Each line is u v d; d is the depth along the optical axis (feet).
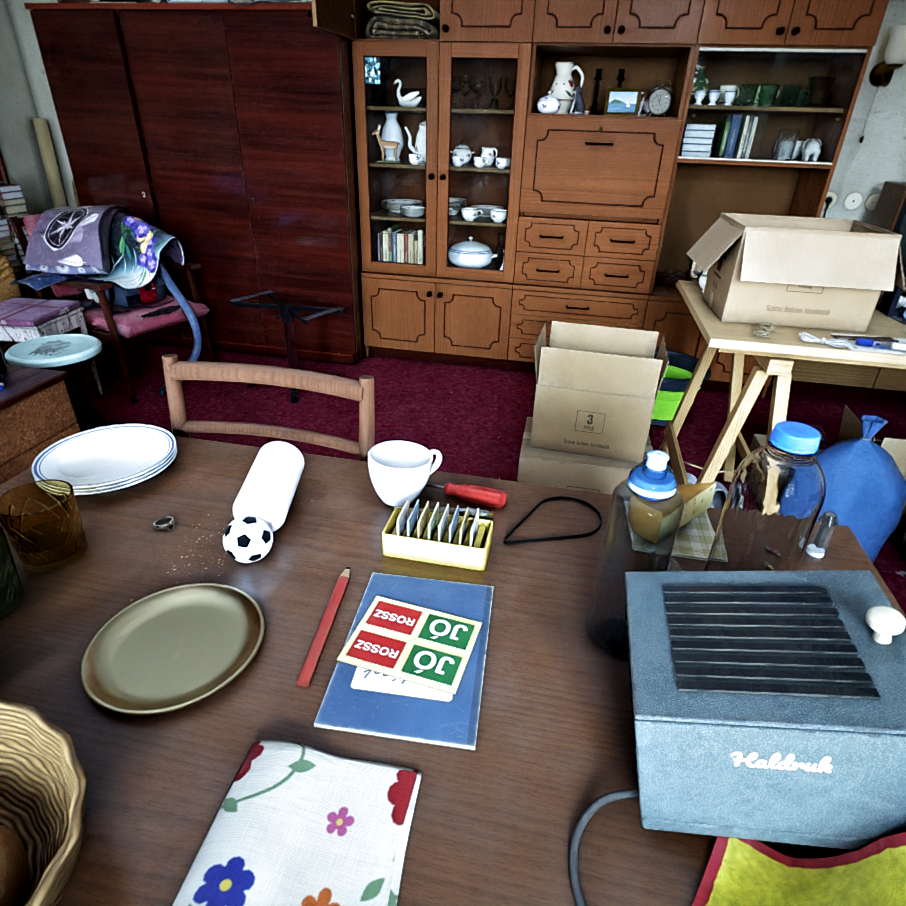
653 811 1.420
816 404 10.155
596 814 1.526
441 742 1.677
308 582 2.257
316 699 1.803
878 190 9.765
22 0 11.077
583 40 8.427
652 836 1.483
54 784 1.434
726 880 1.393
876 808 1.261
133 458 2.922
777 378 5.335
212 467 2.973
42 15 9.280
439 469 7.864
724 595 1.546
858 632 1.368
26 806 1.463
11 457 5.903
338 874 1.369
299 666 1.909
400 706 1.774
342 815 1.487
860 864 1.302
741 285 5.363
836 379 9.868
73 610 2.094
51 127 12.123
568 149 9.114
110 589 2.191
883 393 10.686
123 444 3.042
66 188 12.695
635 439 6.129
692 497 2.552
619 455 6.262
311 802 1.506
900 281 5.195
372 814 1.491
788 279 5.106
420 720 1.735
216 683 1.828
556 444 6.389
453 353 11.045
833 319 5.370
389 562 2.374
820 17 7.790
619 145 8.950
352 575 2.299
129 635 1.997
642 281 9.804
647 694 1.322
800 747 1.222
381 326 11.083
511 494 2.839
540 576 2.327
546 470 6.330
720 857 1.437
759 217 5.924
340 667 1.894
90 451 2.969
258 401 9.571
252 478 2.486
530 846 1.453
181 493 2.761
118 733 1.684
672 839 1.478
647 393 5.868
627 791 1.525
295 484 2.615
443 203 9.868
